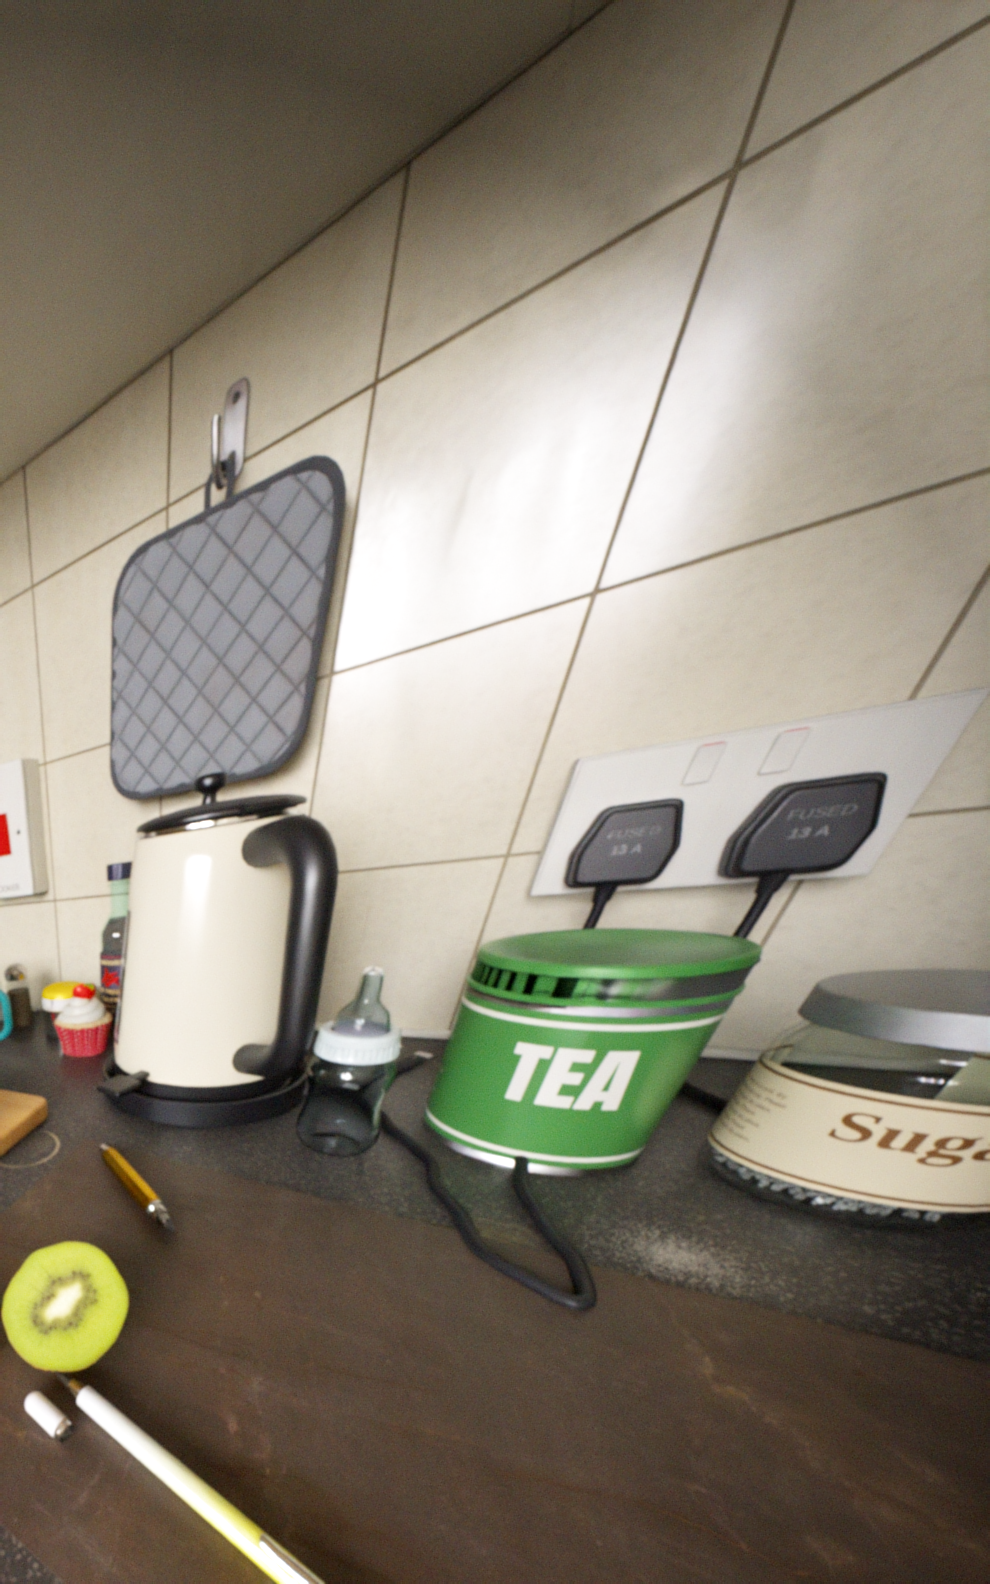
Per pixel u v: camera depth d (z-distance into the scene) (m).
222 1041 0.369
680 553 0.301
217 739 0.451
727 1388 0.181
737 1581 0.139
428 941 0.453
